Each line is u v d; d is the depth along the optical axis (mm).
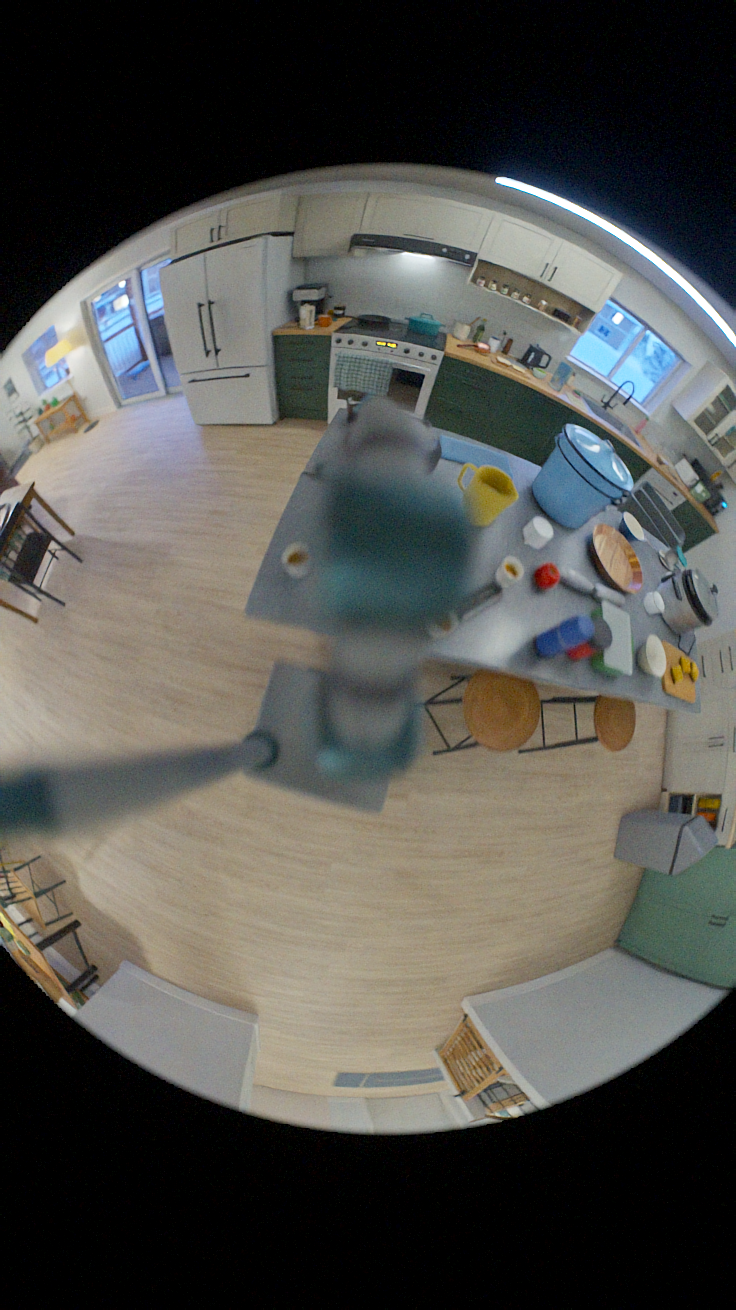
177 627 1482
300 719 633
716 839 809
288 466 1887
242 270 538
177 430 1869
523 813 1529
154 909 973
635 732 1809
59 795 74
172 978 761
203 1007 653
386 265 857
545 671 746
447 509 146
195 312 763
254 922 1114
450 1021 967
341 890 1268
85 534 1486
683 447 1484
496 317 1190
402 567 146
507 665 731
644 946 915
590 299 599
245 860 1228
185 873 1122
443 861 1393
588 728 1741
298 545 658
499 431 1847
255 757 479
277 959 1047
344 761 256
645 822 1350
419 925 1257
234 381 1467
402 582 150
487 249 497
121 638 1393
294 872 1259
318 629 685
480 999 1022
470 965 1183
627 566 926
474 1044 650
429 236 472
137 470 1701
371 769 266
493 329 1311
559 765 1641
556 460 744
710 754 1293
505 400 1560
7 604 863
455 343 1363
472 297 1059
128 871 1015
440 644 715
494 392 1521
